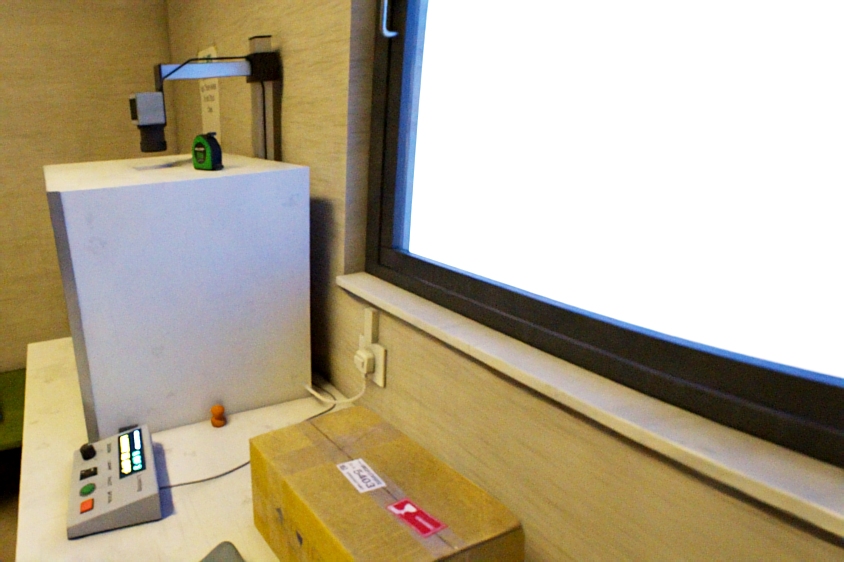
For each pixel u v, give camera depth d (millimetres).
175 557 832
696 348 619
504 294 826
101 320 1038
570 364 731
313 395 1251
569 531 732
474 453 866
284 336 1176
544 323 769
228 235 1066
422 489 717
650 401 646
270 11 1306
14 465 2395
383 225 1088
